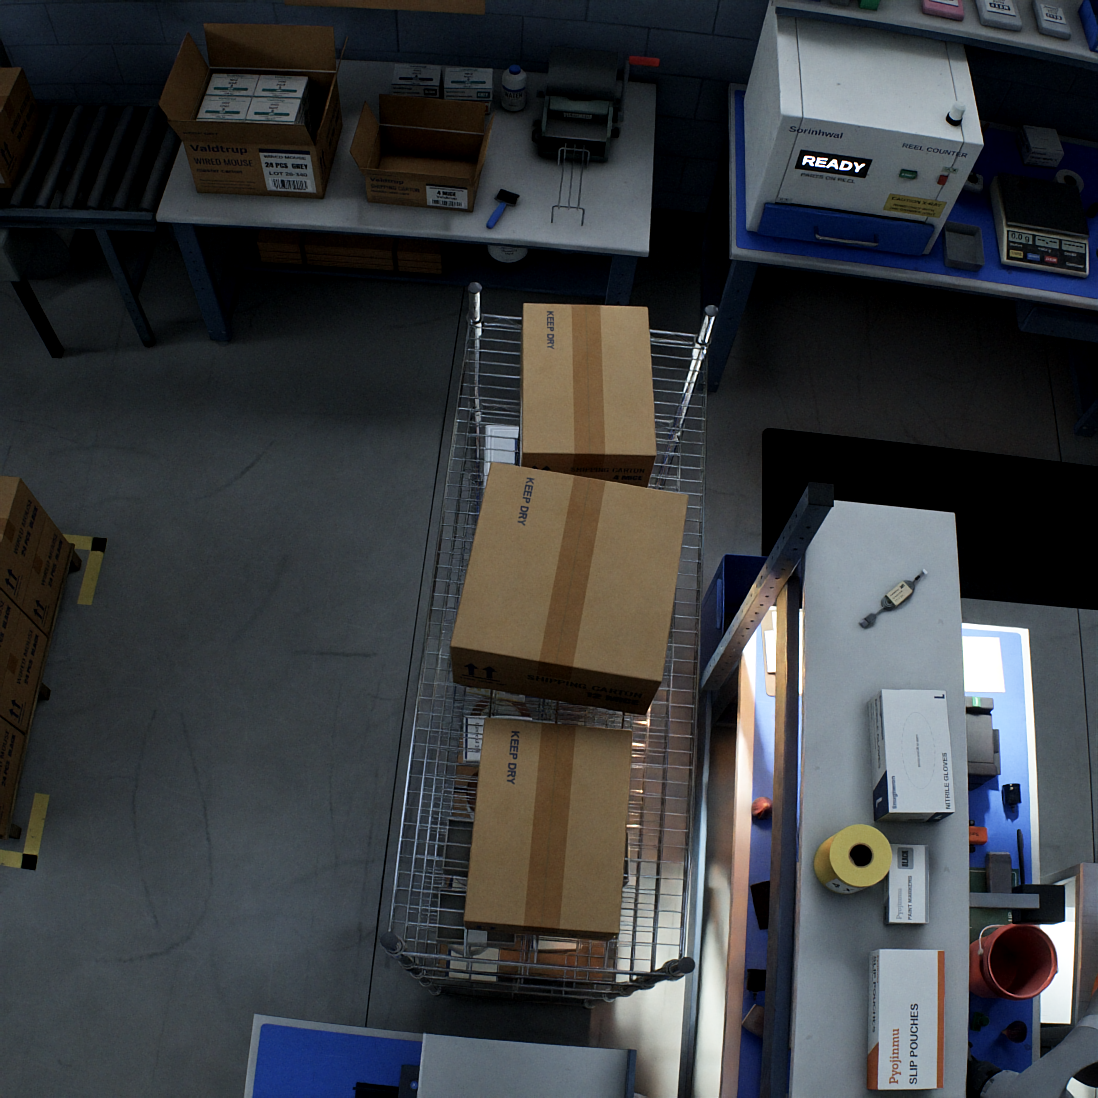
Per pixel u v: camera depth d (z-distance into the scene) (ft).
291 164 11.049
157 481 13.008
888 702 6.897
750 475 13.401
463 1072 6.273
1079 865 8.828
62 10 11.812
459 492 8.150
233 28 10.800
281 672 12.177
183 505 12.902
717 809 11.813
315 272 13.721
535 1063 6.314
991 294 11.446
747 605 8.568
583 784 5.805
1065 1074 5.796
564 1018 10.894
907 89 9.919
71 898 11.077
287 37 10.883
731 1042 8.214
